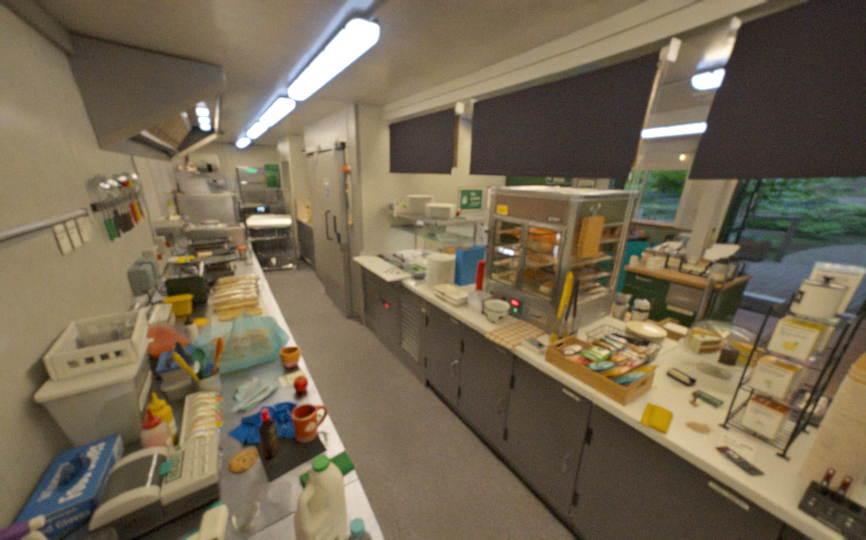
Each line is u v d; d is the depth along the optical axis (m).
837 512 0.955
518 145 1.964
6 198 1.064
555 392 1.607
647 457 1.277
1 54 1.250
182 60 2.052
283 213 8.962
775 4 1.098
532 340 1.793
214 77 2.148
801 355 1.089
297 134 5.951
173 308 2.049
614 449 1.387
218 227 3.832
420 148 2.887
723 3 1.145
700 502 1.158
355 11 1.380
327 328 3.871
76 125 1.719
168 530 0.871
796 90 1.060
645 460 1.286
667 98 2.812
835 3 0.998
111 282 1.711
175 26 1.632
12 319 0.979
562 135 1.711
